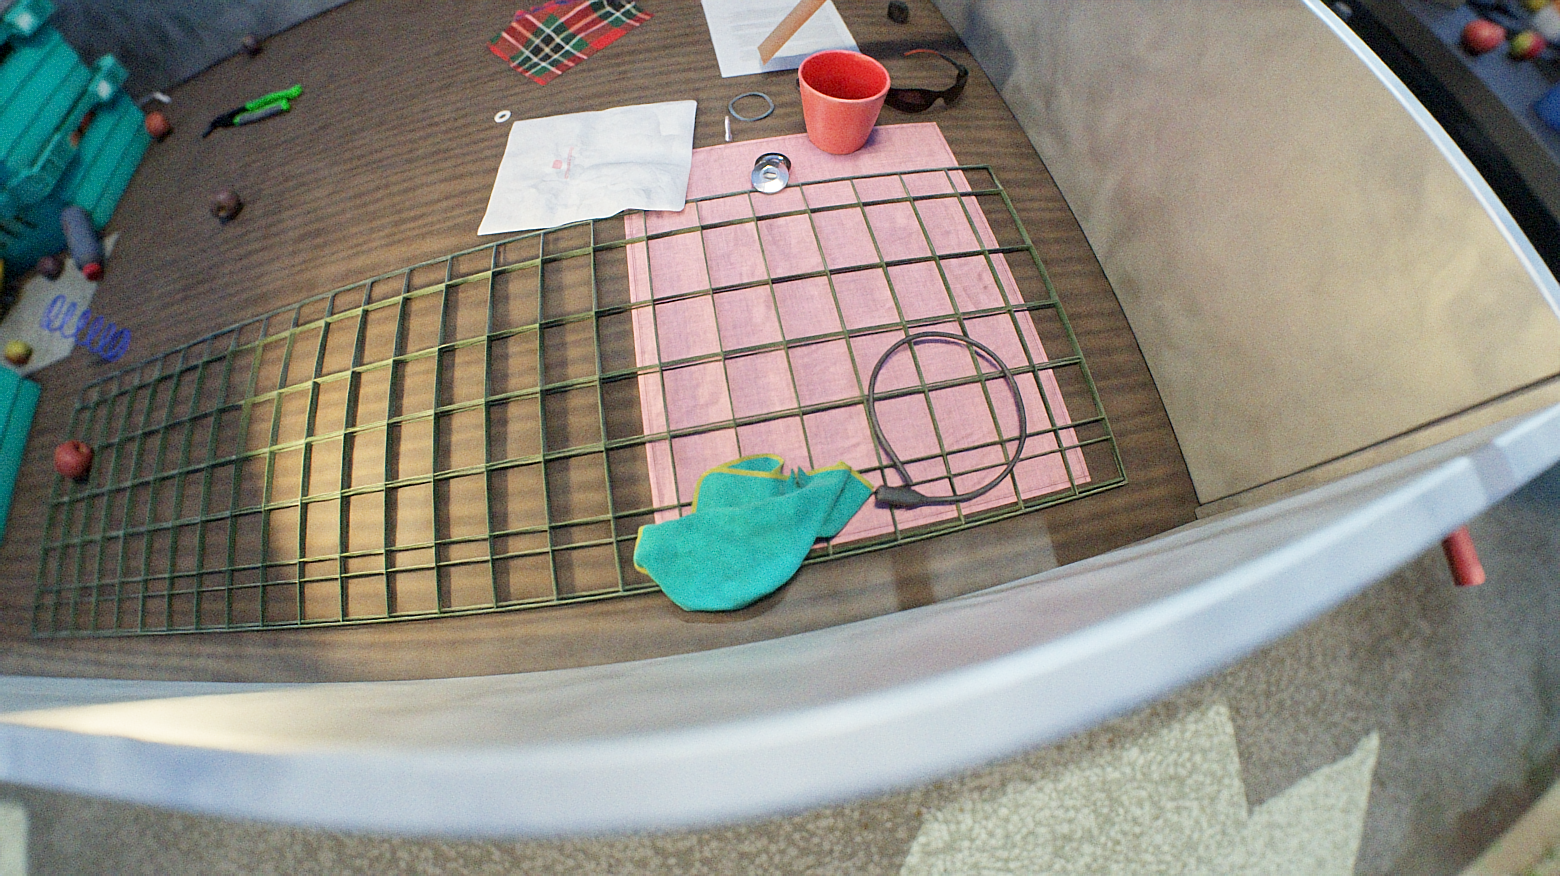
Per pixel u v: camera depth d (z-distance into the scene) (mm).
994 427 503
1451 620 869
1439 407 214
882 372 526
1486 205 166
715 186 618
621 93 694
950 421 507
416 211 633
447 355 551
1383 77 204
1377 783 758
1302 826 755
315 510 491
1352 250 260
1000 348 533
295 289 601
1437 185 190
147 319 608
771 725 116
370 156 686
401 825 105
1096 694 113
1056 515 471
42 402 565
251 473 508
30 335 624
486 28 795
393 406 529
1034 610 198
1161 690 113
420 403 532
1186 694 900
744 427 511
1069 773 868
